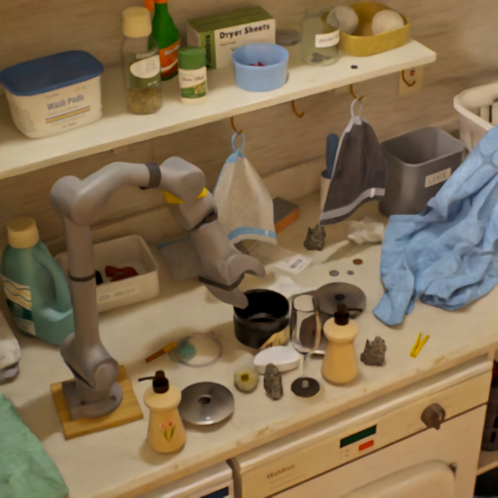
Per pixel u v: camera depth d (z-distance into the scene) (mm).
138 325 2168
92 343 1863
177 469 1846
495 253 2229
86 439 1900
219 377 2028
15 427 1906
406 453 2148
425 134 2469
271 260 2345
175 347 2105
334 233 2427
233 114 1980
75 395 1940
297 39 2201
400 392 2055
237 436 1895
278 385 1958
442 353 2067
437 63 2573
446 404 2115
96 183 1693
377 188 2262
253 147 2433
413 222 2276
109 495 1798
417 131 2450
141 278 2196
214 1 2177
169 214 2392
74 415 1913
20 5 1979
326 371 1993
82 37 2076
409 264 2236
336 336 1930
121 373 2024
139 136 1904
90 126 1926
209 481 1884
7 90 1872
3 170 1806
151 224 2382
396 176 2373
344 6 2185
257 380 1982
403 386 2037
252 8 2150
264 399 1973
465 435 2220
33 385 2025
